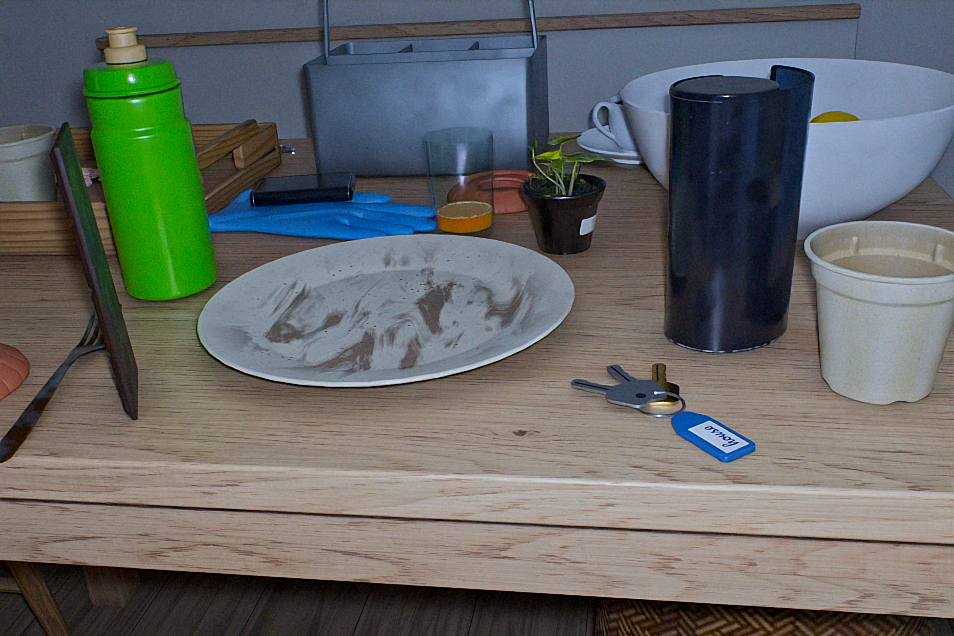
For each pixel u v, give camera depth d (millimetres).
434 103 1004
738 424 529
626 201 917
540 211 778
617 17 1527
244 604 1554
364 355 621
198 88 1705
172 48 1682
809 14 1479
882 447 499
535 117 1008
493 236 847
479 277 735
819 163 695
